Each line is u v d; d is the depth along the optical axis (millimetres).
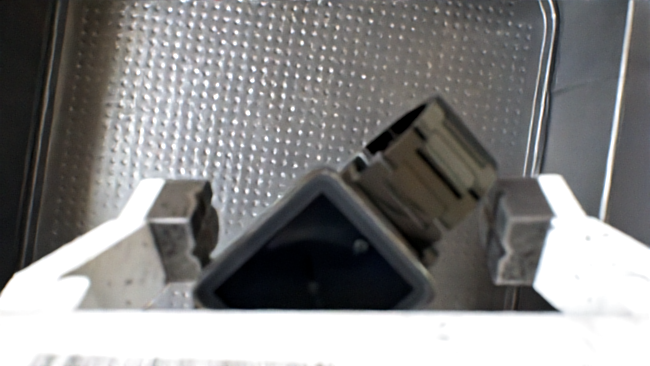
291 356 61
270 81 246
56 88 239
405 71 251
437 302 254
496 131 255
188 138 244
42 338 66
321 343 63
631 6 199
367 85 250
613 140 199
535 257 101
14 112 215
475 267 255
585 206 208
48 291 83
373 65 250
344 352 62
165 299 245
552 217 96
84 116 240
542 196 101
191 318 68
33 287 84
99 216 242
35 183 234
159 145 243
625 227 261
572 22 238
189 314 69
